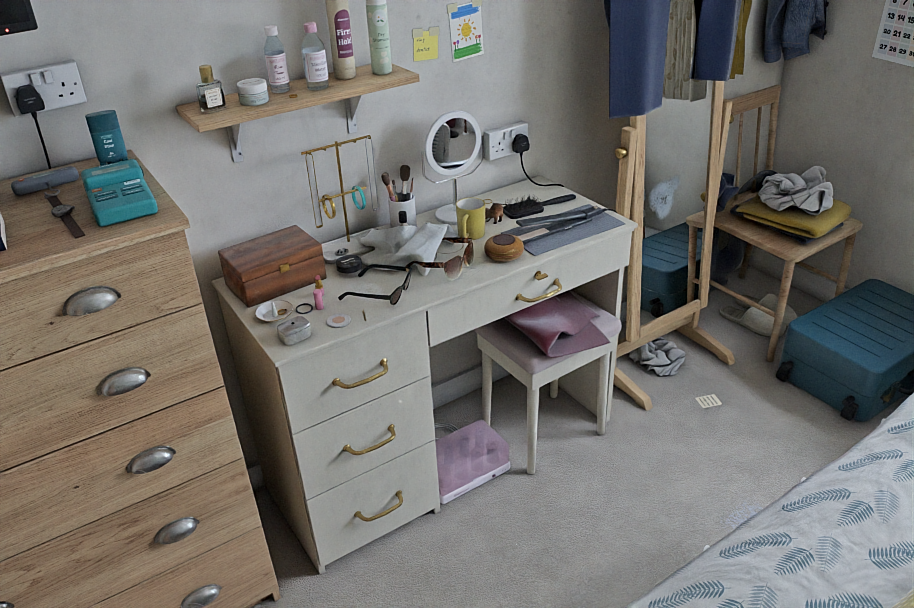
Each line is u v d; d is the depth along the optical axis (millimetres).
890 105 2634
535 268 1983
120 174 1452
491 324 2265
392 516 2109
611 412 2597
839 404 2526
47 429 1415
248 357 1908
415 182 2203
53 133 1610
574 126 2458
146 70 1661
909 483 1411
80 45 1565
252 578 1894
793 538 1329
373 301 1840
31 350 1334
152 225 1358
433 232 1940
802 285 3189
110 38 1592
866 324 2595
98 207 1358
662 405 2616
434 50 2045
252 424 2188
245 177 1903
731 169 3044
